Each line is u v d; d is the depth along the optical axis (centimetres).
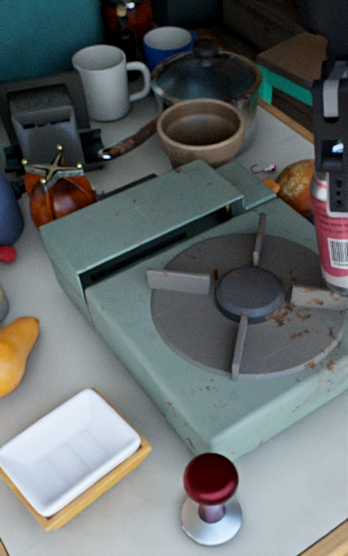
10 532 51.8
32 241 73.4
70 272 58.5
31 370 61.9
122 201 62.5
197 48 74.3
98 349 63.4
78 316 66.2
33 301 67.6
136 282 58.1
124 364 59.2
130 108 90.3
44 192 65.4
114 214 61.3
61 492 51.3
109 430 53.6
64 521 50.5
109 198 62.8
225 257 59.7
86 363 62.3
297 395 51.0
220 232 62.1
